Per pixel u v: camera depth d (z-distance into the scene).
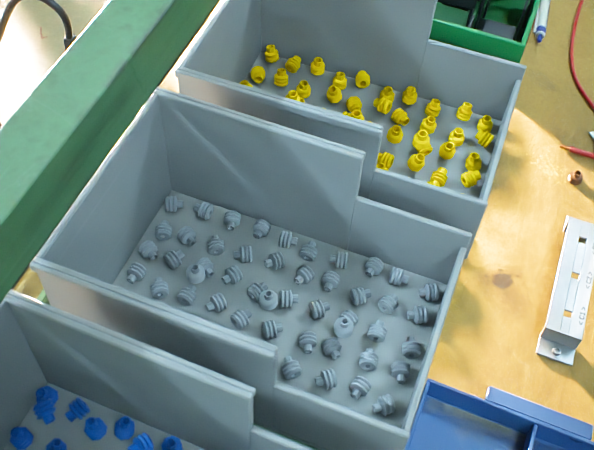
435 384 0.590
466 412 0.599
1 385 0.312
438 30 0.451
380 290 0.387
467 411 0.601
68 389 0.347
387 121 0.457
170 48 0.338
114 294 0.298
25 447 0.330
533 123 0.794
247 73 0.475
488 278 0.680
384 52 0.453
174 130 0.379
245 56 0.461
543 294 0.672
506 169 0.756
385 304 0.373
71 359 0.315
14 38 0.840
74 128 0.281
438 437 0.588
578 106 0.812
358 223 0.380
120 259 0.383
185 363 0.282
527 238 0.707
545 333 0.638
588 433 0.571
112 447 0.334
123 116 0.315
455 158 0.441
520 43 0.438
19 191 0.262
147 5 0.323
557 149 0.774
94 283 0.300
